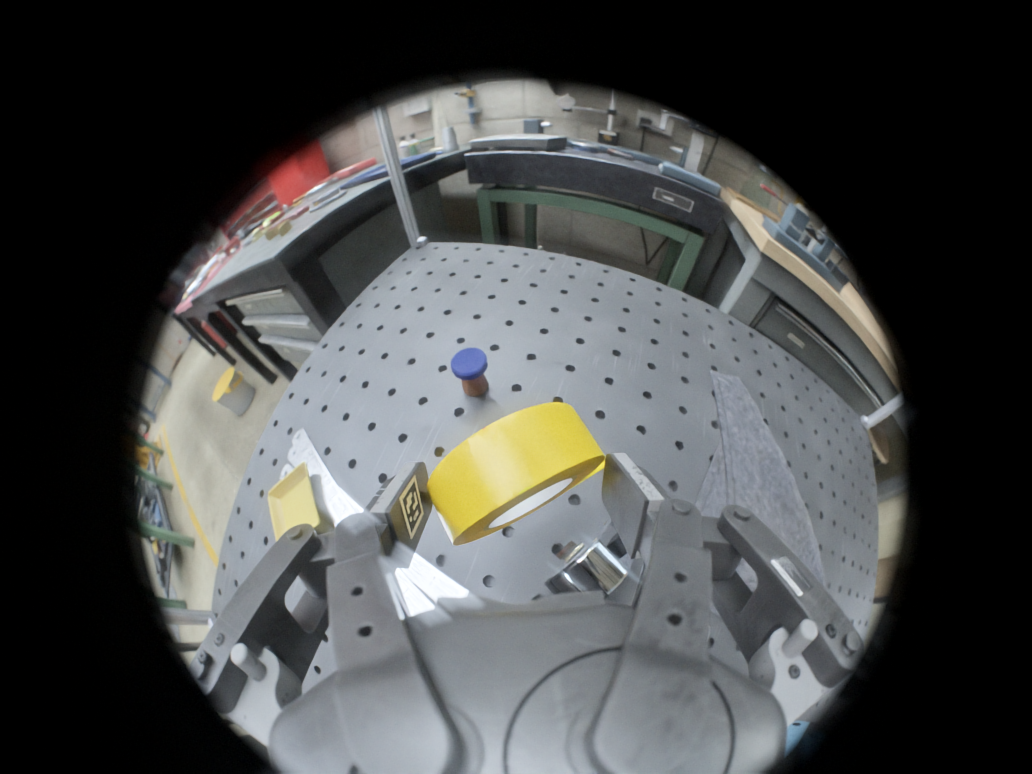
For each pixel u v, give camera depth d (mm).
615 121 343
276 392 1253
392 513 73
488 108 373
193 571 862
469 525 83
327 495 277
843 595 203
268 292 348
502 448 81
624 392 316
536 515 273
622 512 90
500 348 342
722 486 272
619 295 380
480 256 427
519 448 81
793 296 291
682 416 305
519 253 426
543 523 270
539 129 377
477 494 81
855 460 277
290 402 333
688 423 302
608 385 320
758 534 52
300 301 369
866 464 273
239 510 283
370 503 82
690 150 223
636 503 78
